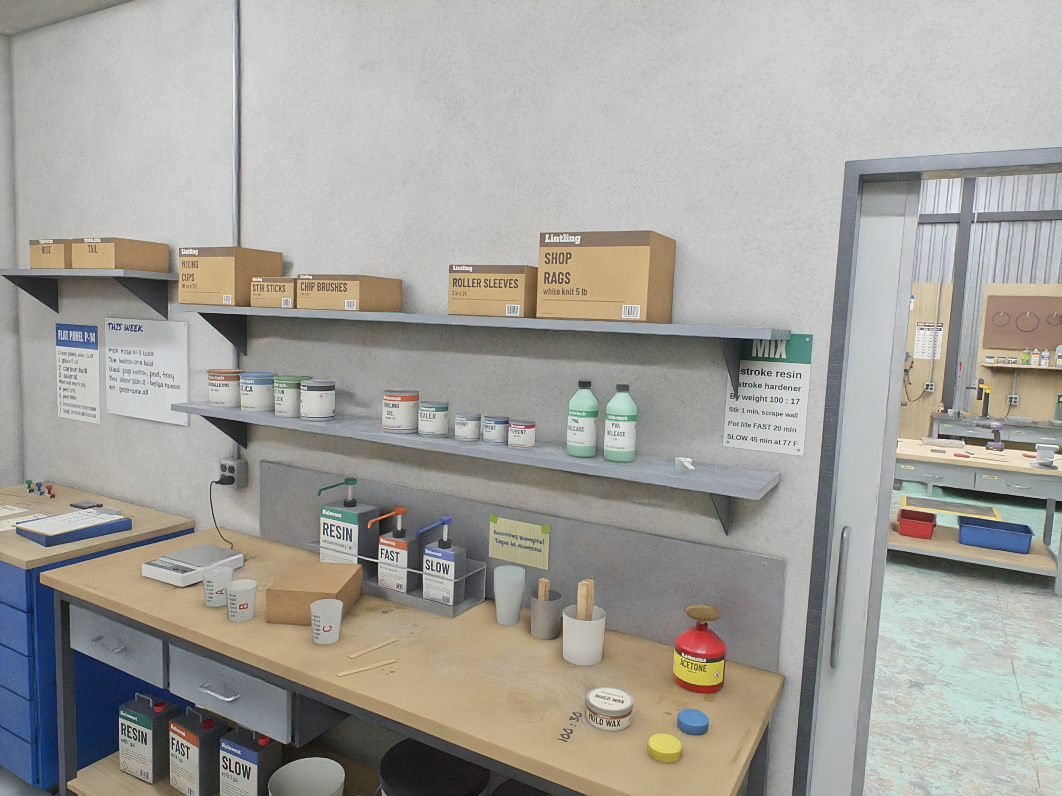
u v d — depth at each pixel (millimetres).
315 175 2515
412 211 2322
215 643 1912
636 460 1899
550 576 2156
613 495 2049
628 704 1580
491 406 2228
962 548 5473
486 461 2251
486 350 2222
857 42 1668
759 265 1810
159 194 2936
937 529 5988
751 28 1779
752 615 1870
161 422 3036
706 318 1884
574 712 1622
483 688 1713
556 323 1830
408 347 2369
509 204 2146
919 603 4845
